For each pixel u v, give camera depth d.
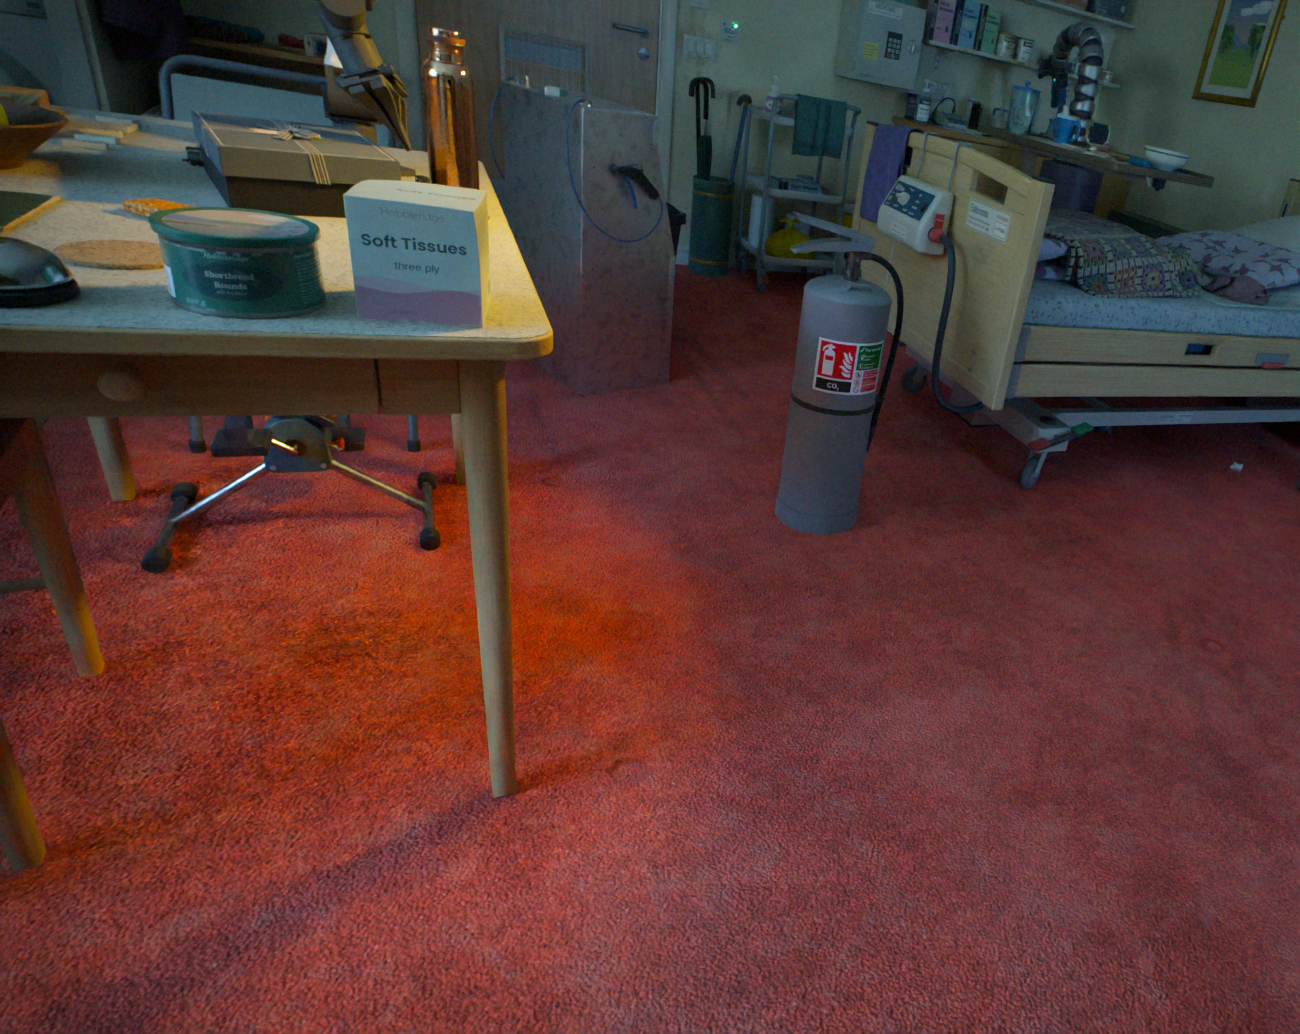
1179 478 2.977
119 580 1.531
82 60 2.512
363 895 1.101
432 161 1.327
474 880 1.148
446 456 2.146
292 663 1.431
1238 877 1.410
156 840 1.115
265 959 1.011
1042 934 1.243
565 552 1.873
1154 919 1.304
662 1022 1.031
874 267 2.836
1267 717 1.825
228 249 0.794
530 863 1.186
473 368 0.962
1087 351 2.376
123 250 0.910
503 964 1.056
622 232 2.505
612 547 1.926
